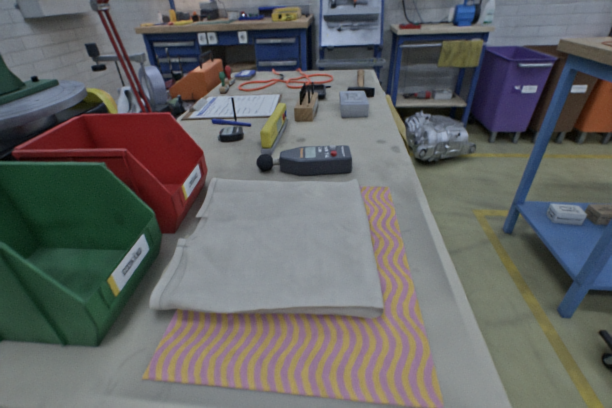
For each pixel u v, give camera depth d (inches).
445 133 88.23
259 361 12.00
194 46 96.40
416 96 110.80
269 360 12.02
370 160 25.42
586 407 39.48
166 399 11.07
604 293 53.38
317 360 11.94
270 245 16.05
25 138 24.13
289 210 18.43
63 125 19.36
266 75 52.21
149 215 15.90
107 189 15.27
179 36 94.83
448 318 13.24
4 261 10.34
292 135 30.44
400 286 14.67
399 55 99.34
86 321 11.91
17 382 11.79
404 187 21.86
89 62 107.54
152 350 12.62
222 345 12.61
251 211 18.78
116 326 13.61
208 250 15.36
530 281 56.15
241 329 13.17
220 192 20.35
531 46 106.00
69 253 17.41
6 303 11.78
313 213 17.70
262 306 12.91
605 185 80.41
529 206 62.07
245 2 110.59
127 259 13.81
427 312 13.53
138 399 11.11
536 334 47.80
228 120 34.77
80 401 11.13
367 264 14.27
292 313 13.71
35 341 13.06
